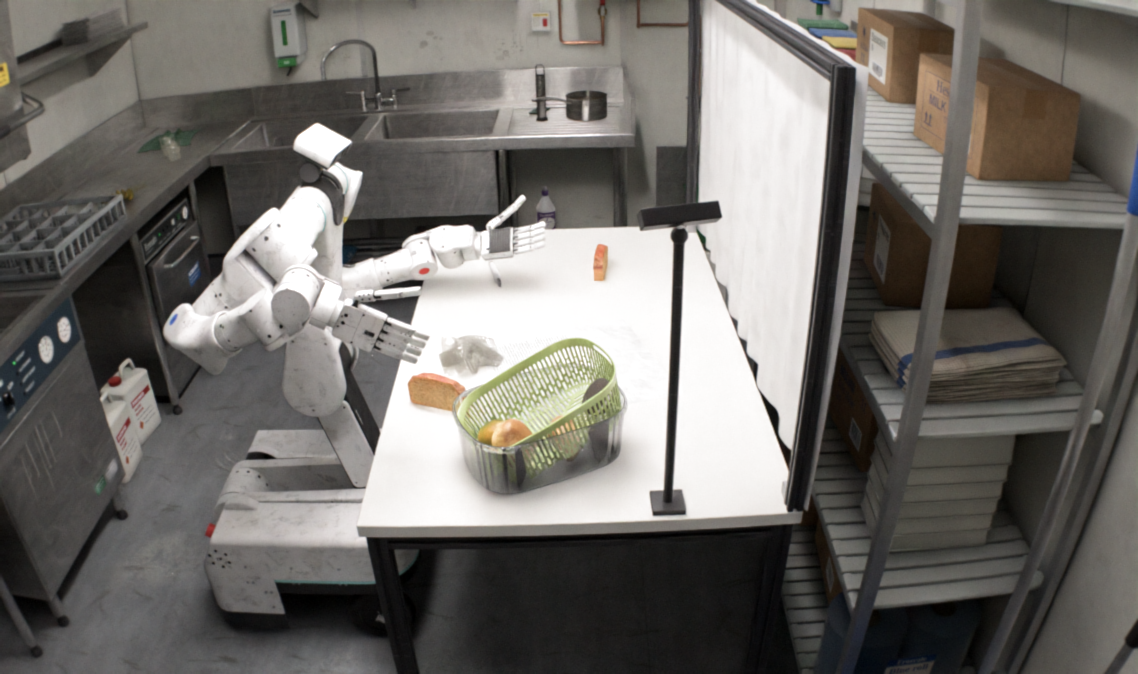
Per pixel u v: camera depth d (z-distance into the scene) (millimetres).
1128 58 1205
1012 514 1738
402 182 3565
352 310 1578
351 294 2238
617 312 2198
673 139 4081
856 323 1676
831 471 1900
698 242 2577
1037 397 1416
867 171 2765
